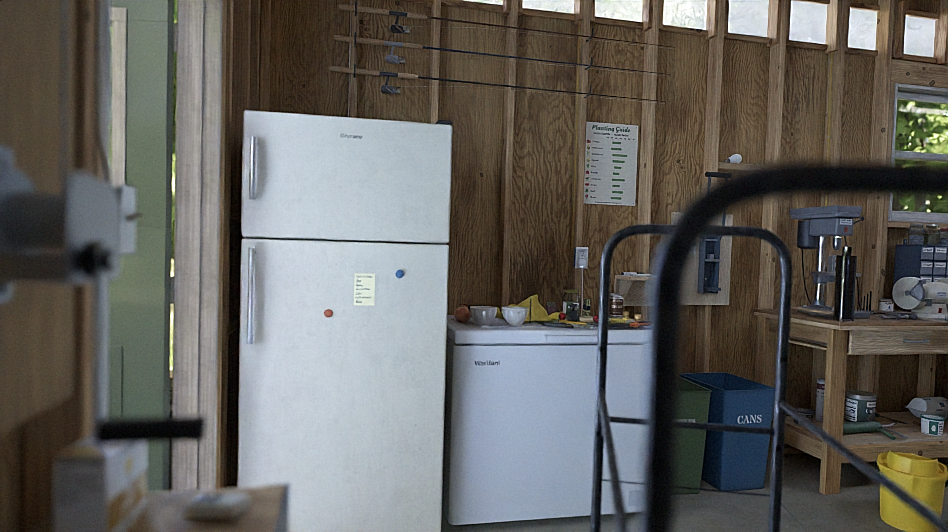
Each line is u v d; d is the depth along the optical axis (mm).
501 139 3224
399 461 2294
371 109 3070
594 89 3327
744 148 3546
